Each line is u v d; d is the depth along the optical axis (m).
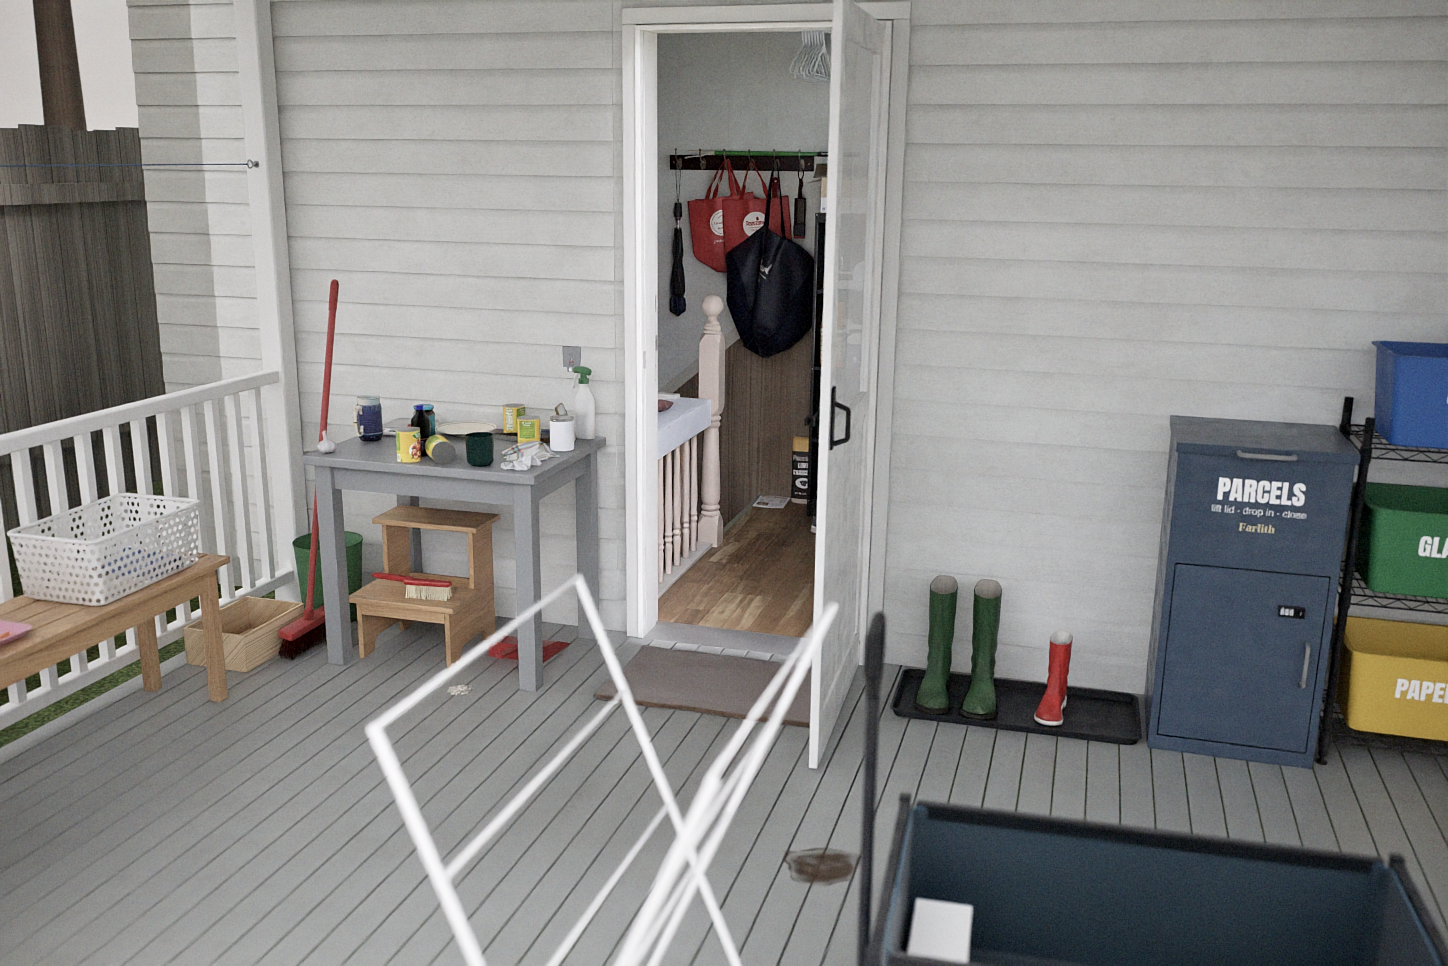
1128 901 2.296
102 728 3.806
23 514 3.625
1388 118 3.544
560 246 4.344
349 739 3.753
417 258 4.507
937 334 4.048
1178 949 2.296
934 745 3.757
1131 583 4.056
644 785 3.498
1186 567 3.596
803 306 6.011
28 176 5.570
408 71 4.351
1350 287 3.673
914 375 4.099
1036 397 4.002
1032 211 3.873
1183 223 3.757
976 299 3.987
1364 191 3.606
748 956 2.754
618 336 4.364
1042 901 2.336
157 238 4.802
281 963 2.712
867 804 2.107
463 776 3.537
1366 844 3.236
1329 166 3.614
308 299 4.672
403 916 2.884
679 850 1.369
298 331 4.723
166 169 4.713
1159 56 3.670
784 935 2.830
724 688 4.121
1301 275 3.704
